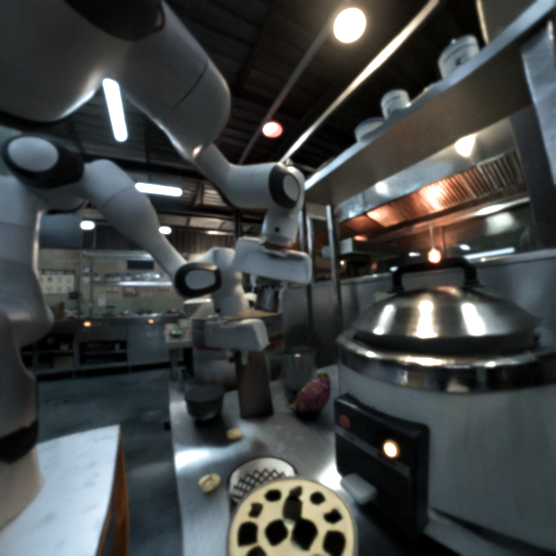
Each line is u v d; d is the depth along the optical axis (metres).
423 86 2.272
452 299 0.255
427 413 0.198
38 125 0.161
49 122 0.167
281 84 2.288
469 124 0.465
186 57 0.199
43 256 4.777
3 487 0.298
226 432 0.457
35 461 0.339
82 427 1.560
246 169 0.455
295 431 0.455
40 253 4.747
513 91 0.368
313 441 0.415
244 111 2.659
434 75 2.135
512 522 0.157
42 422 1.592
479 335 0.201
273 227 0.510
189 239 6.874
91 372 2.989
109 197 0.426
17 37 0.104
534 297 0.416
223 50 1.860
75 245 3.039
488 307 0.226
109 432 0.513
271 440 0.426
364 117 2.830
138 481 1.071
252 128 2.987
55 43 0.108
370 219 3.594
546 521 0.154
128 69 0.174
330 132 2.931
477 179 2.219
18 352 0.320
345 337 0.353
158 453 1.338
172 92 0.213
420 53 1.878
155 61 0.182
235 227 4.047
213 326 0.603
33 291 0.376
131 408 1.974
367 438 0.229
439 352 0.224
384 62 1.322
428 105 0.420
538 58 0.276
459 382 0.184
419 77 2.152
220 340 0.595
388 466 0.202
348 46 1.849
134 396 2.262
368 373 0.252
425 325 0.238
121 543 0.491
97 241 5.530
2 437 0.298
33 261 0.370
